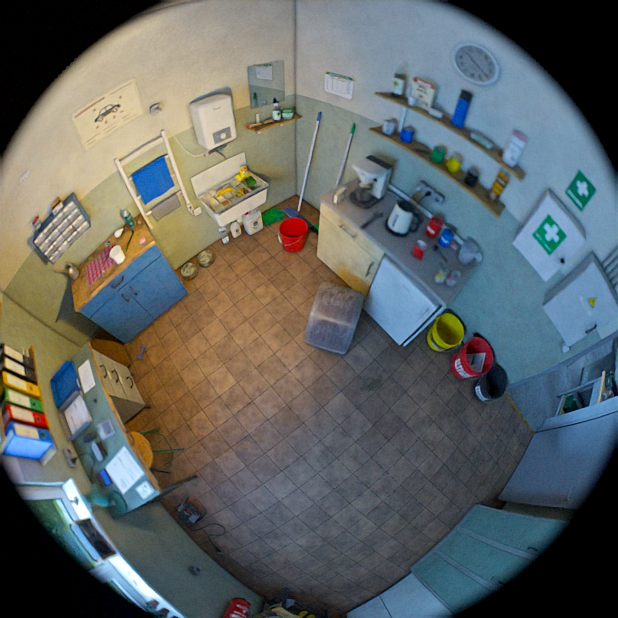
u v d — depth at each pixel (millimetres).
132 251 1556
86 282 1449
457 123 929
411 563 1259
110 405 1220
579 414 1184
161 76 921
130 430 1810
